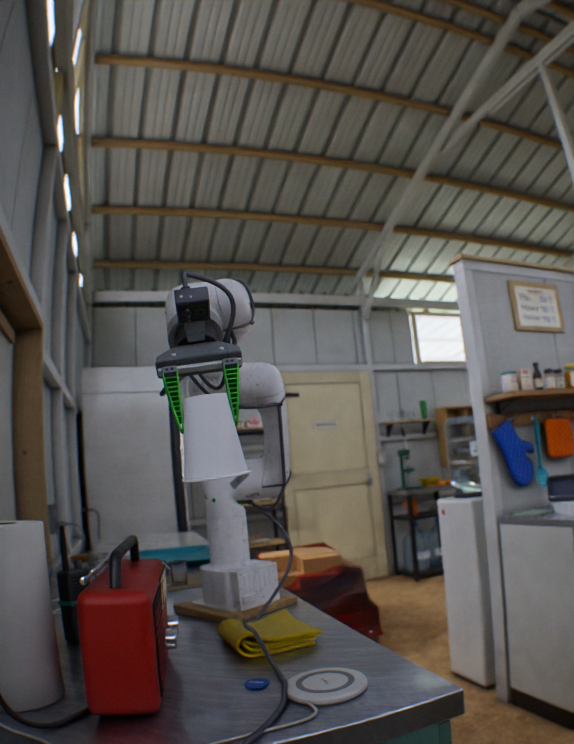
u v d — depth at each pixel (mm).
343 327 5601
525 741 1738
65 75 1799
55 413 2184
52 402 2186
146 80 3269
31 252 1656
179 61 3153
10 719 472
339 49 3366
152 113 3501
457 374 6065
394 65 3600
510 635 2117
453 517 2547
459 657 2481
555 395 2286
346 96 3793
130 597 520
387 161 4470
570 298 2648
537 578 1980
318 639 778
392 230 5086
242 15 2976
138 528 3004
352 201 4844
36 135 1549
